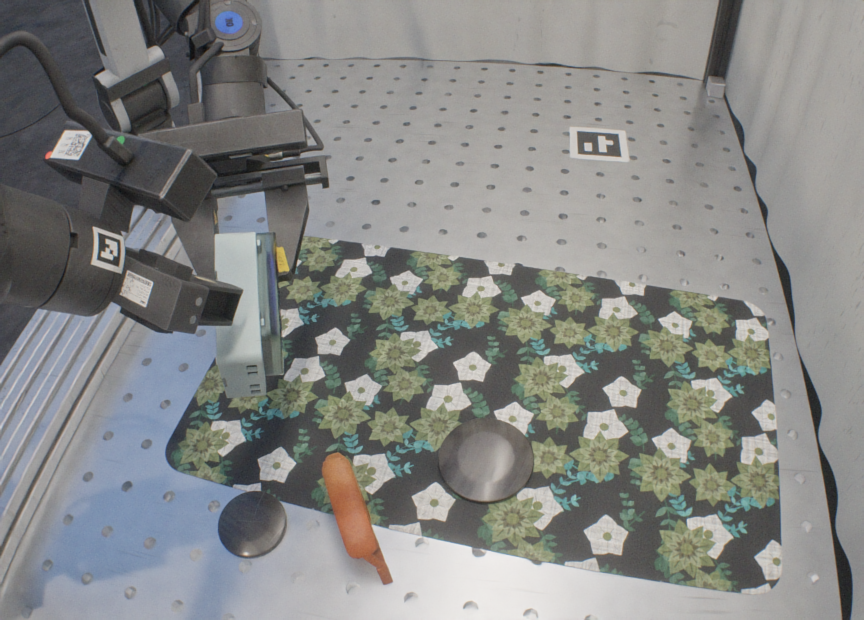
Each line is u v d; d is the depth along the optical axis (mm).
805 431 584
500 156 912
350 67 1132
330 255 785
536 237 791
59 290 289
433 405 631
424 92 1051
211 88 489
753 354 650
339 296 737
